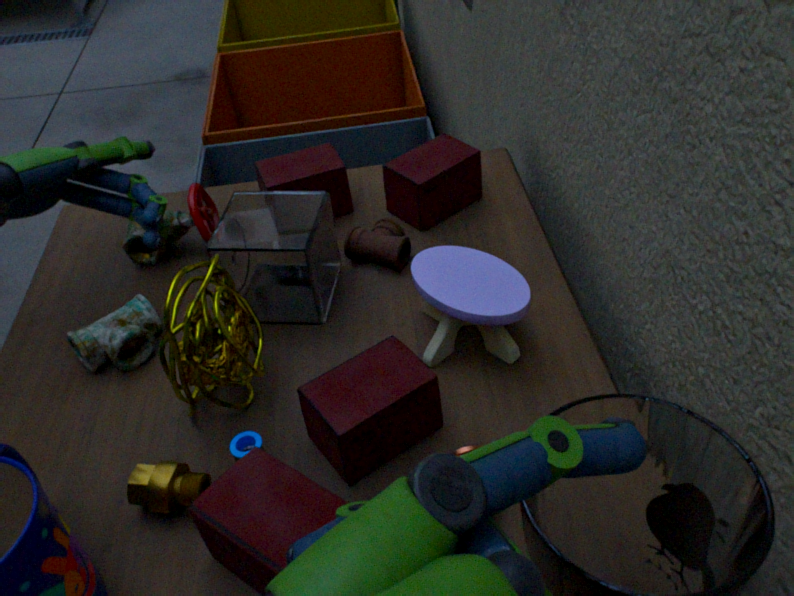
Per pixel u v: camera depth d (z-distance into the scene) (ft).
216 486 1.340
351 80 5.393
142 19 11.503
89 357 1.781
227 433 1.651
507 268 1.707
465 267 1.728
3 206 1.768
